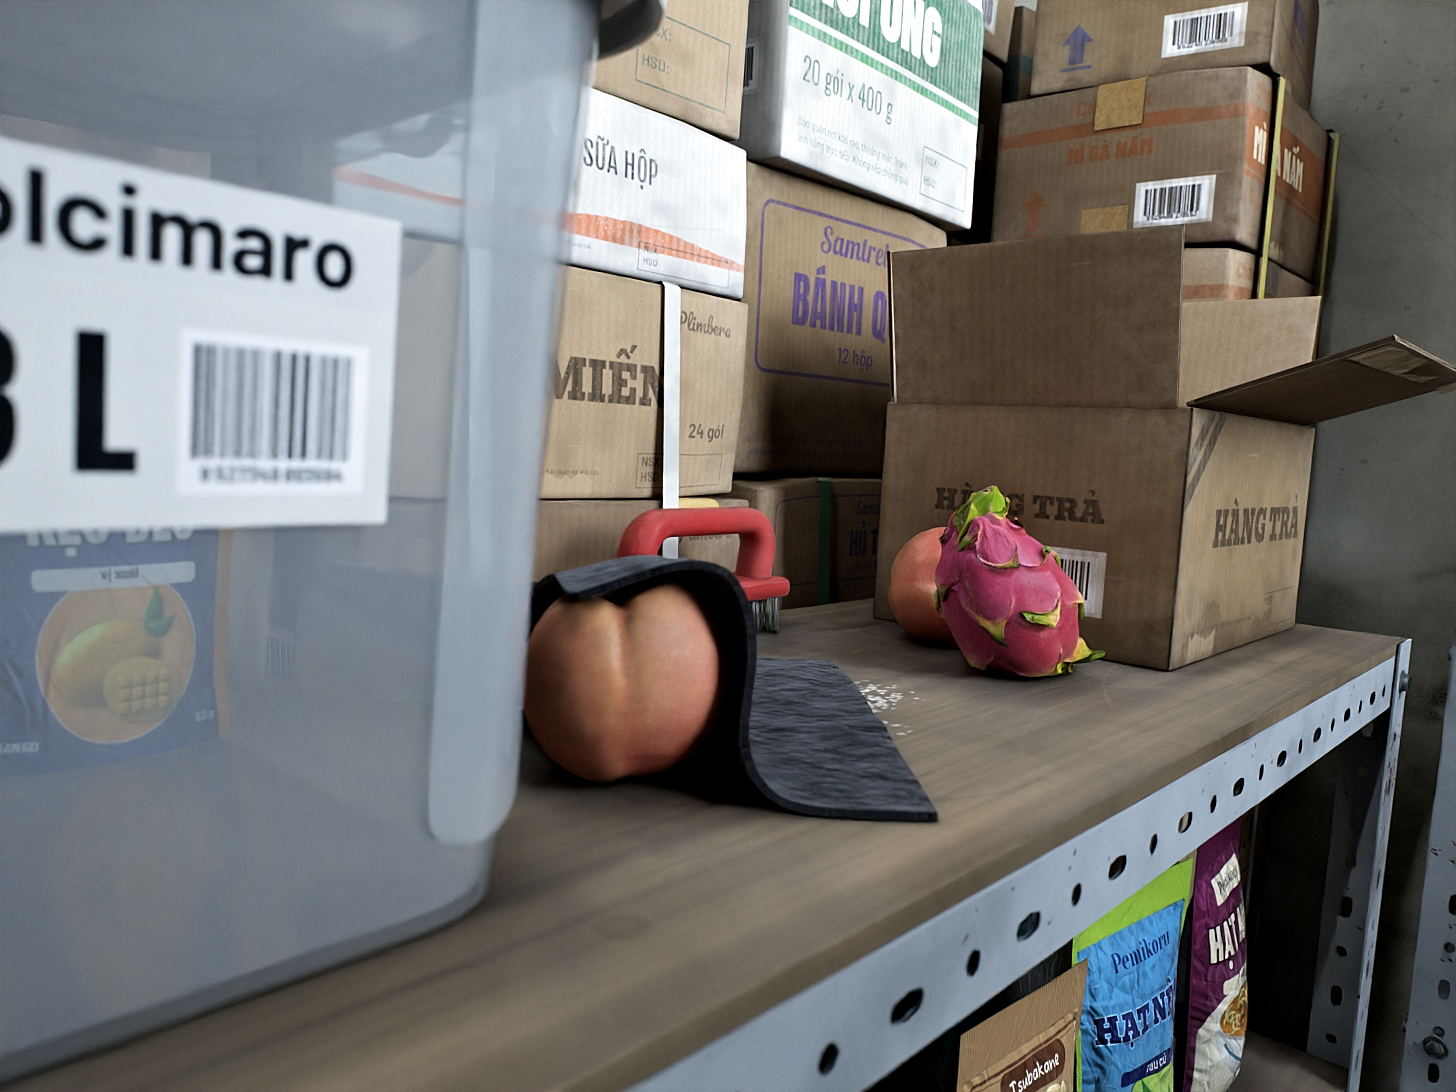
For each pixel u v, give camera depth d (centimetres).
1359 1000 82.9
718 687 37.9
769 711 49.0
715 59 76.3
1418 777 125.9
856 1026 28.7
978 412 72.7
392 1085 20.6
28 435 18.2
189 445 20.2
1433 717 124.6
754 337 86.6
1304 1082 84.7
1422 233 123.5
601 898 29.3
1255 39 99.3
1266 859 128.7
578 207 68.5
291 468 21.8
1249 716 54.6
